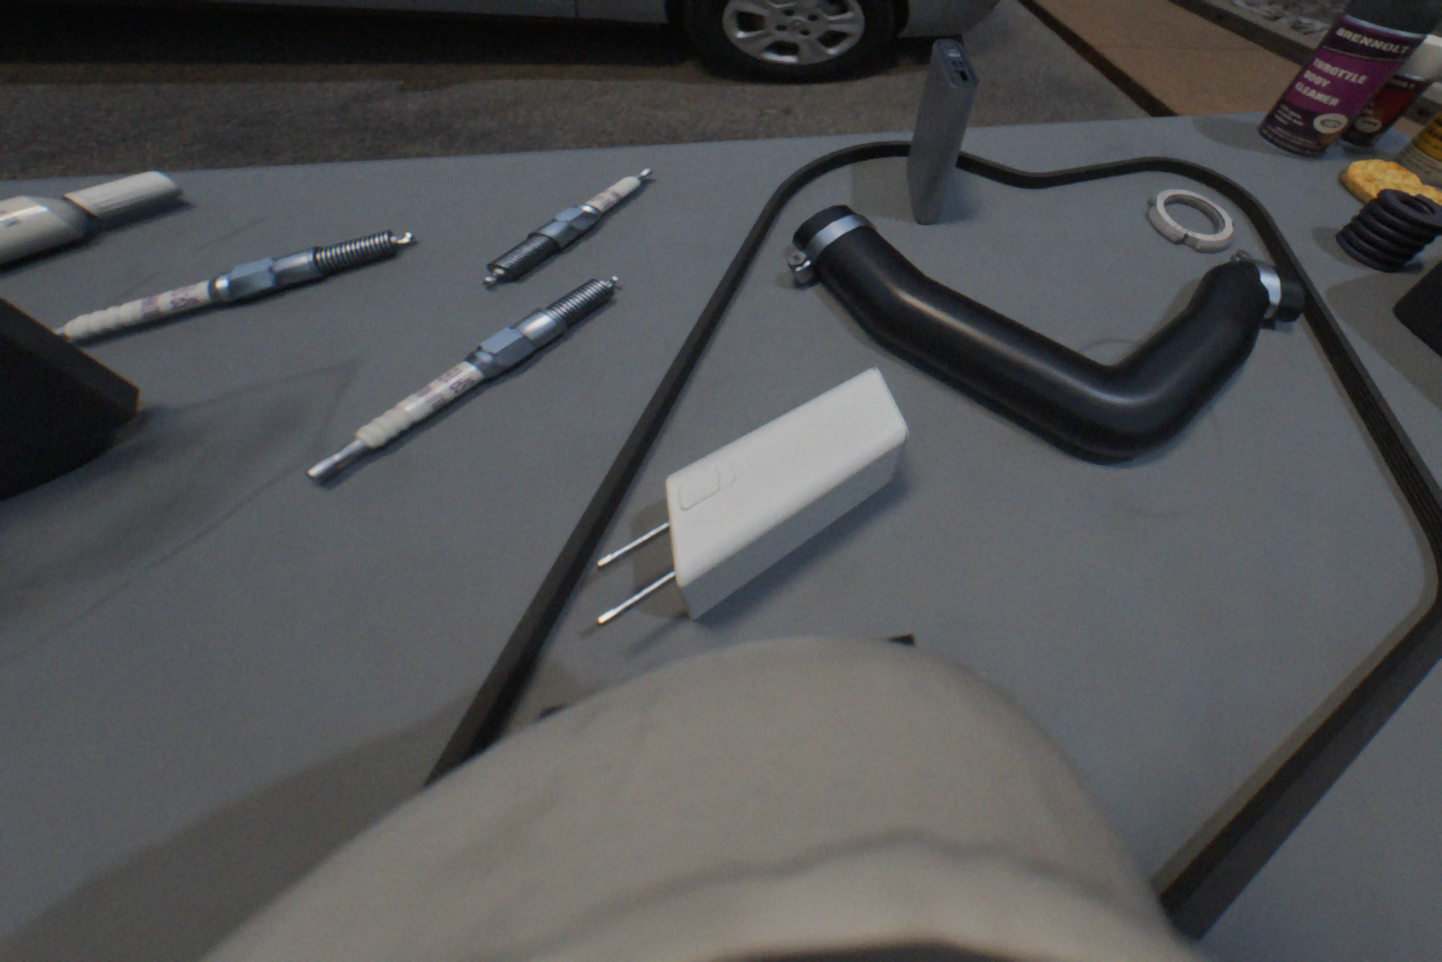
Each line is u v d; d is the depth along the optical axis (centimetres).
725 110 137.4
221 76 115.6
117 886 9.4
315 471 14.5
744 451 13.8
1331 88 42.0
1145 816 12.0
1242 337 22.5
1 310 12.5
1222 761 13.0
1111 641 14.7
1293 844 12.0
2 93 99.7
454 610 13.2
